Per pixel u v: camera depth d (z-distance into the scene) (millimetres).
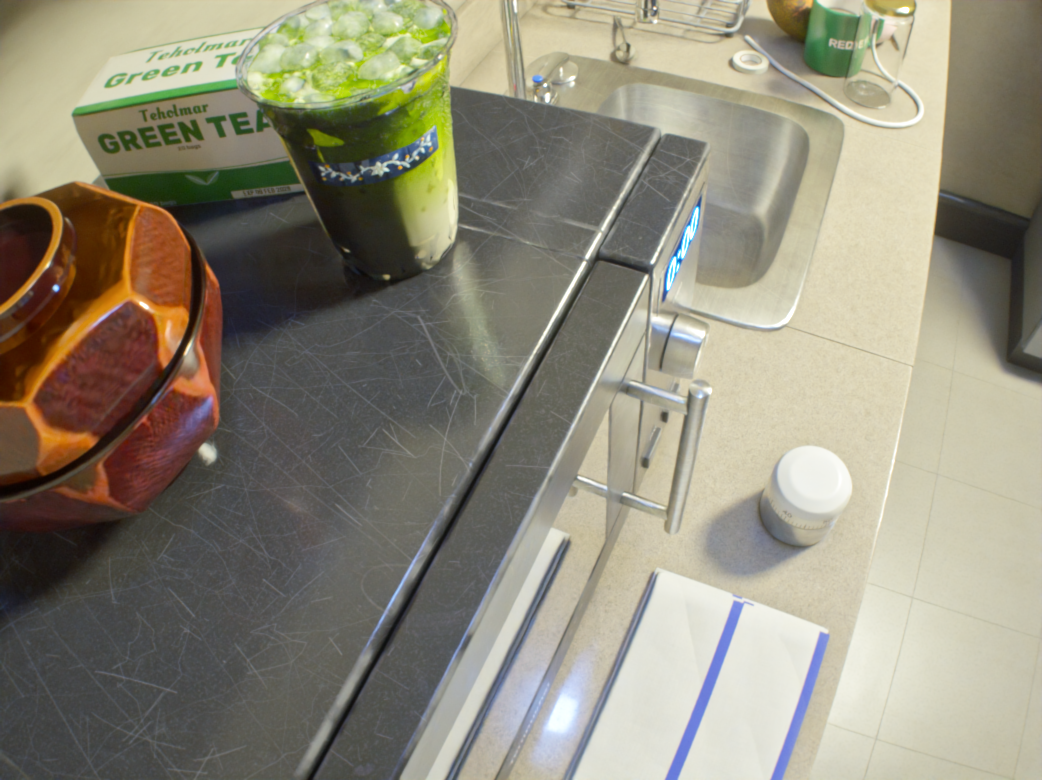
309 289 382
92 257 246
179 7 530
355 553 297
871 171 813
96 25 466
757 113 890
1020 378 1674
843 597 543
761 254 941
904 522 1500
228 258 401
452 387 340
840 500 527
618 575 571
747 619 531
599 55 979
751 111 892
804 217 770
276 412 339
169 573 296
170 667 272
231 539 304
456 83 949
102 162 402
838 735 1268
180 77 378
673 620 538
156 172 409
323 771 249
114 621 284
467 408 333
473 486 314
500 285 373
